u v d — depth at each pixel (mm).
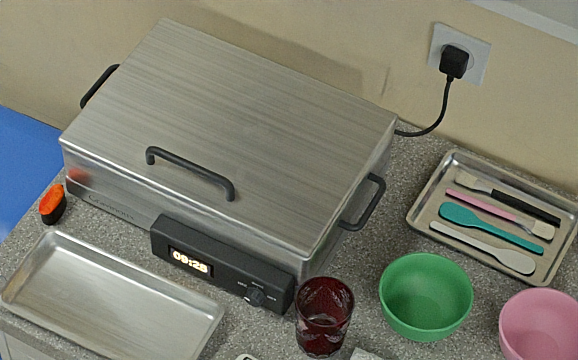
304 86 1709
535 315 1639
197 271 1644
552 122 1724
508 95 1728
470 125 1813
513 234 1736
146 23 2012
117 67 1761
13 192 2135
